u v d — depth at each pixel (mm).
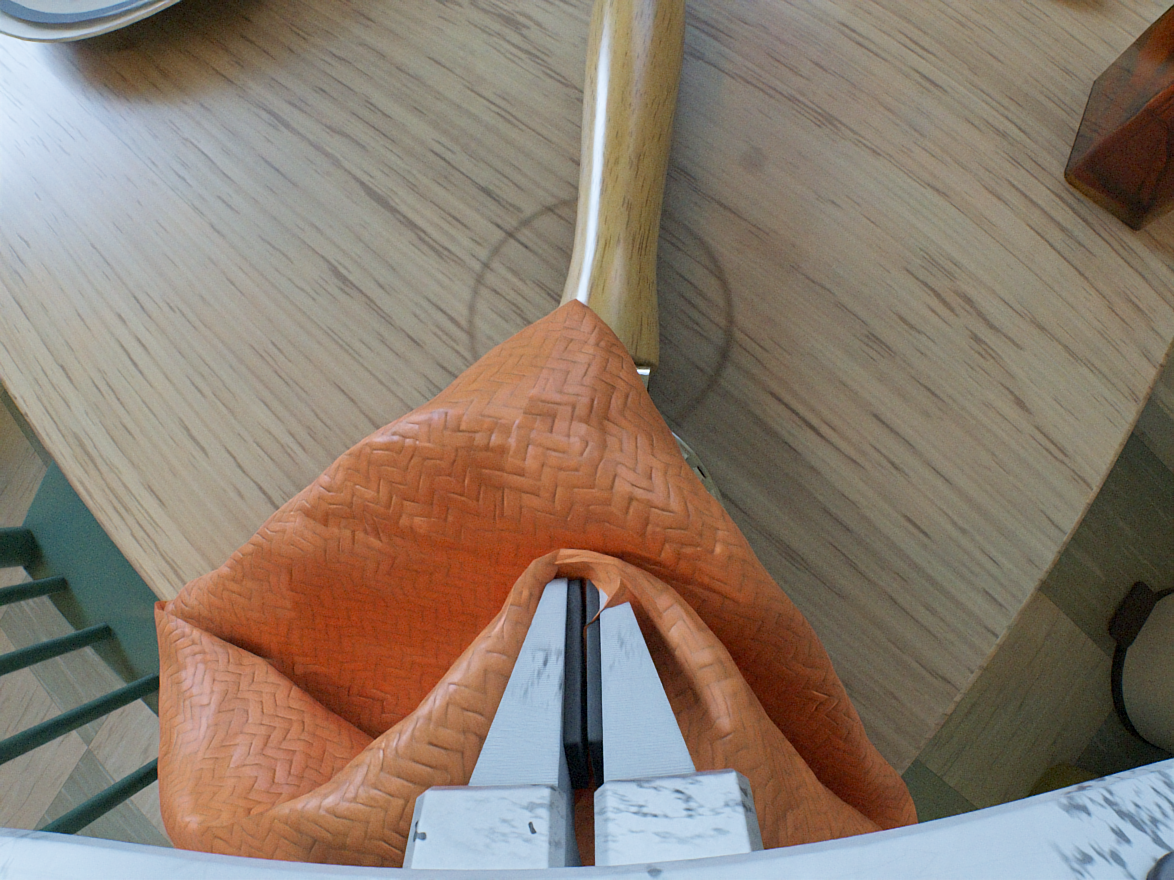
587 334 109
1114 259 137
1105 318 136
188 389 152
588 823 79
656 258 132
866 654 132
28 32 156
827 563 135
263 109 160
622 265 124
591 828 77
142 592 443
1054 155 142
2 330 160
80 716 355
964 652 130
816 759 110
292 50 162
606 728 71
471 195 151
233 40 165
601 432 99
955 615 131
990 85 145
